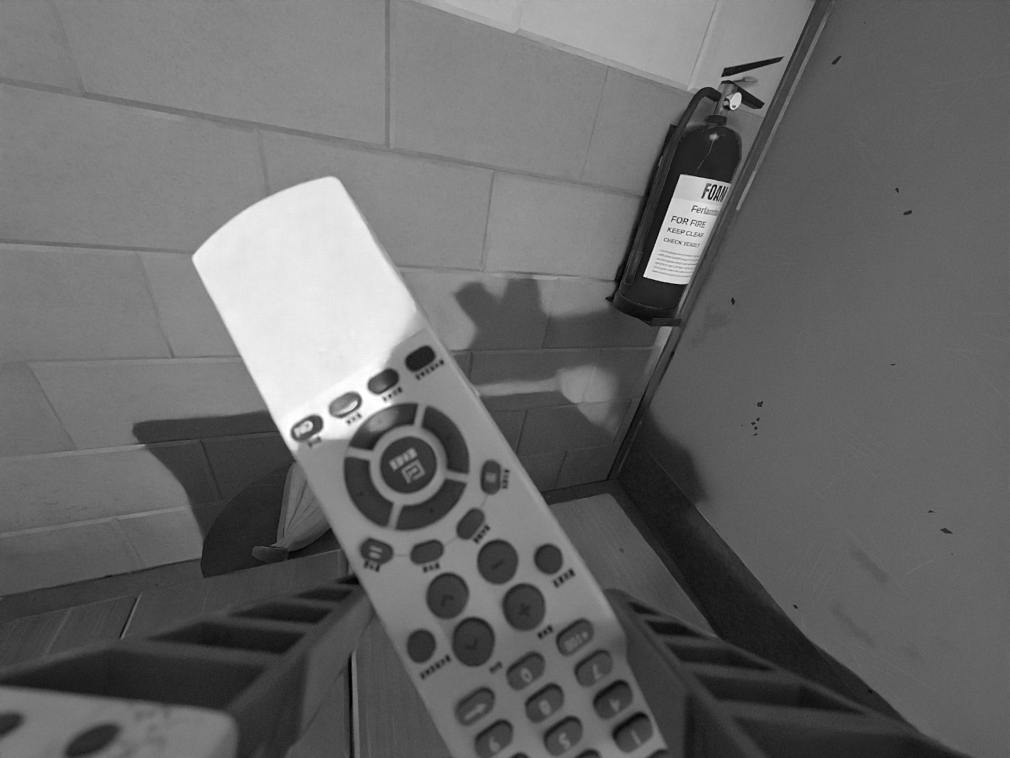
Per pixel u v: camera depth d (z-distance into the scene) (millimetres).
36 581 835
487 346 920
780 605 855
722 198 723
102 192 538
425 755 185
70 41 457
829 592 760
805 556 804
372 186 651
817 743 57
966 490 581
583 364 1071
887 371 672
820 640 776
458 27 577
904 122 650
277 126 566
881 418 680
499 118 663
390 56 571
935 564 613
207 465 832
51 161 505
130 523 840
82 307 601
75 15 448
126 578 897
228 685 59
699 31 700
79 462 728
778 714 58
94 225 554
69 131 496
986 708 561
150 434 748
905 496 649
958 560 589
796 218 821
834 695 65
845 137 733
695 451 1089
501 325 901
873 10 691
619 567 294
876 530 687
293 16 510
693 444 1096
